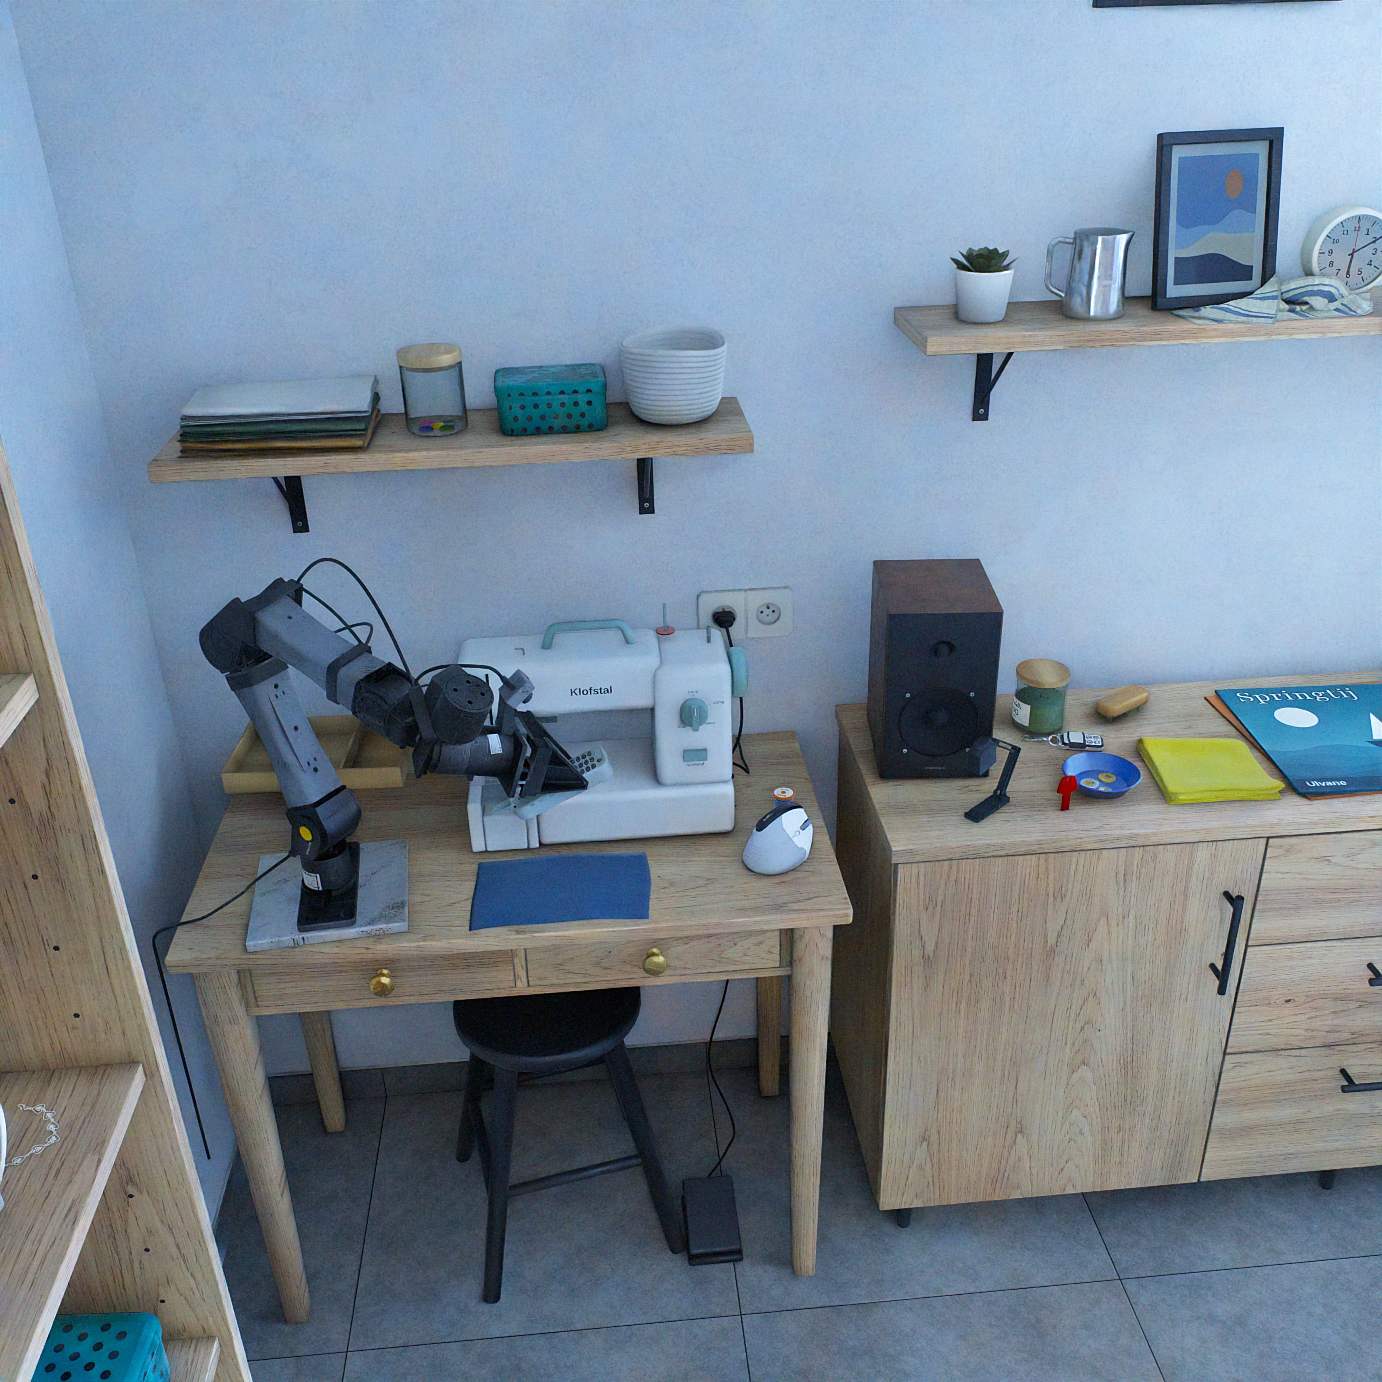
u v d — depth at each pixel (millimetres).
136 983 1019
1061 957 1929
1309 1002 2011
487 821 1909
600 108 1798
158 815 2055
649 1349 2050
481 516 2042
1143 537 2155
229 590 2061
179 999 2099
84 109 1745
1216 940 1940
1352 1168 2328
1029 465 2082
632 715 2221
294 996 1824
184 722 2155
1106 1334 2053
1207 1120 2105
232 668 1692
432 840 1970
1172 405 2058
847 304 1945
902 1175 2101
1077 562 2165
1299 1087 2090
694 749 1901
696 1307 2114
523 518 2049
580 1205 2298
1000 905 1877
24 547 867
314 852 1764
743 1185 2327
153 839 2025
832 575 2137
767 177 1857
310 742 1748
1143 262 1955
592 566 2095
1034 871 1855
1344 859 1893
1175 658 2262
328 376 1927
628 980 1864
